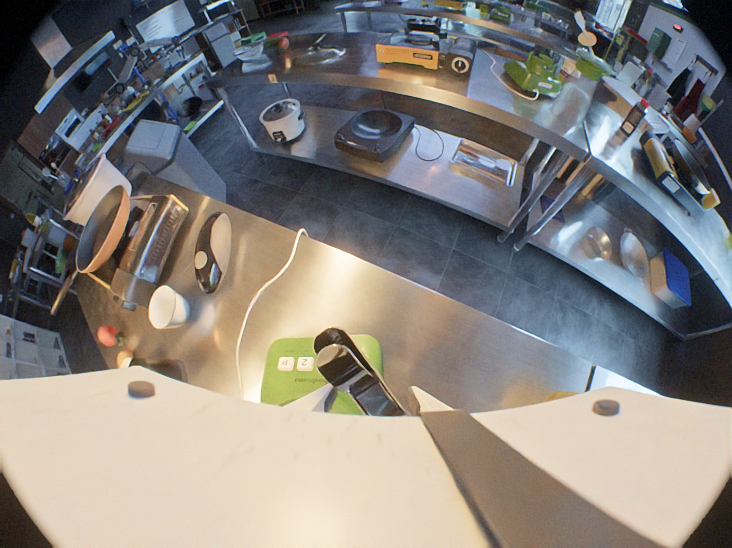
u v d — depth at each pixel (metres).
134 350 0.416
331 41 0.861
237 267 0.457
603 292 1.090
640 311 0.997
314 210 1.448
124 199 0.383
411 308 0.399
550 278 1.166
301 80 0.775
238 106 2.089
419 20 1.638
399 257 1.293
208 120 2.094
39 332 1.065
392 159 1.279
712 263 0.300
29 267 0.612
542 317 1.103
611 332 1.001
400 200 1.414
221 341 0.408
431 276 1.242
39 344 0.948
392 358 0.375
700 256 0.346
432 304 0.398
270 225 0.482
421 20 1.715
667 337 0.877
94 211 0.404
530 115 0.553
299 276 0.437
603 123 0.548
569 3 2.474
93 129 1.520
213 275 0.403
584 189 1.175
